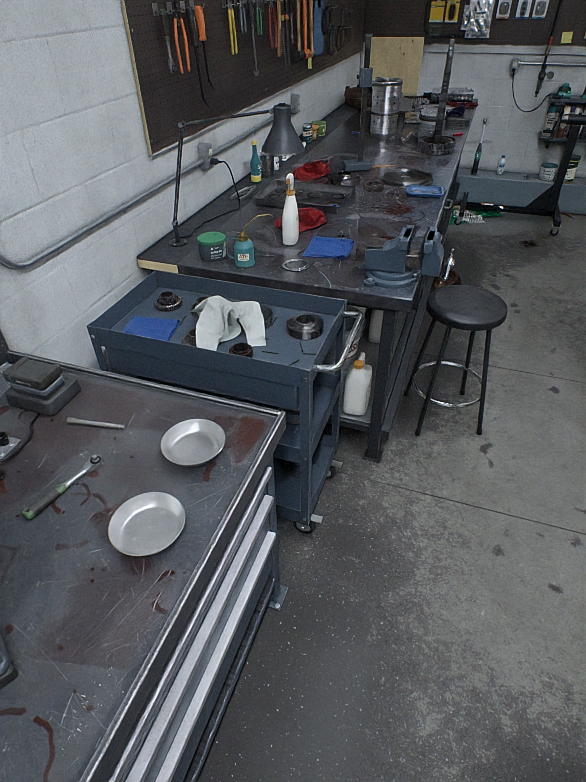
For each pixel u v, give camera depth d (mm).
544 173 4562
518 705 1537
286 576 1882
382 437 2218
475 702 1546
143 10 1766
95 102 1666
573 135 3990
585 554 1932
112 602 900
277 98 3065
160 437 1223
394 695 1565
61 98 1533
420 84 4641
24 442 1198
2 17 1302
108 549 984
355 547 1972
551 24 4070
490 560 1919
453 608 1776
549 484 2199
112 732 734
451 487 2195
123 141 1834
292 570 1900
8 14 1316
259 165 2705
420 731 1489
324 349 1558
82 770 709
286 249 2081
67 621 874
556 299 3441
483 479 2227
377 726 1501
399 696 1562
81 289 1781
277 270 1933
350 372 2161
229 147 2609
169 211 2206
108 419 1276
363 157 3119
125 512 1022
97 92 1666
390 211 2395
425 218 2320
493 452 2351
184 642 950
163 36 1897
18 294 1527
